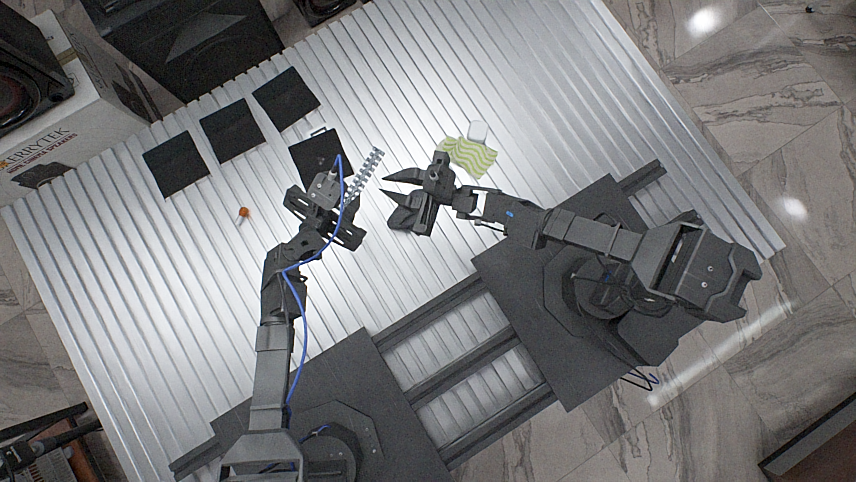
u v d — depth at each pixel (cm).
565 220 64.8
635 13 209.4
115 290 101.4
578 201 99.2
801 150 198.6
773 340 186.0
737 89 203.3
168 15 136.8
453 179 69.3
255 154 106.2
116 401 97.7
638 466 178.8
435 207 77.5
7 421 182.9
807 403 182.1
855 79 203.7
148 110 189.5
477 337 99.3
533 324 95.1
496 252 97.6
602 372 93.5
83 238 103.3
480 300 100.6
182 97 172.2
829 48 206.1
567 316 94.5
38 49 143.4
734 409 181.9
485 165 104.7
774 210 194.5
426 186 66.9
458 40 110.4
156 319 100.3
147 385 98.1
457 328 99.6
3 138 148.2
